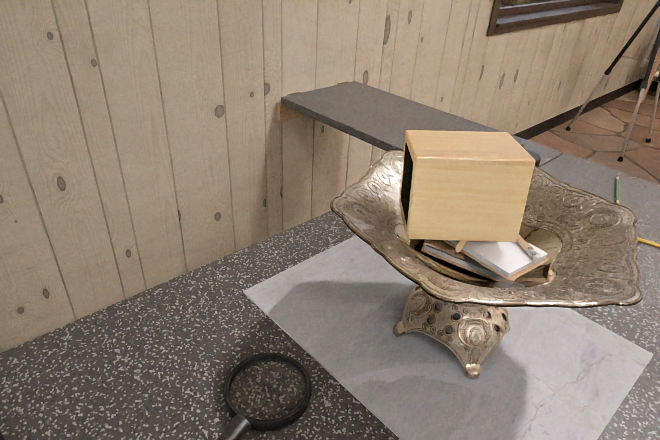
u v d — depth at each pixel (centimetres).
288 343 51.3
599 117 407.5
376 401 45.2
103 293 162.8
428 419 43.8
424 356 50.3
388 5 196.2
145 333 51.6
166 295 56.9
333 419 43.7
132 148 147.3
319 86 189.4
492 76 279.7
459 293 34.6
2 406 43.2
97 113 135.6
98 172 143.3
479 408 45.1
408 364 49.3
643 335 54.9
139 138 147.5
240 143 174.9
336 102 172.1
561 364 50.2
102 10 125.2
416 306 50.6
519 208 40.7
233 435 40.4
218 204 180.3
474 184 39.8
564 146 346.9
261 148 182.8
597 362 50.7
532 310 57.3
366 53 199.5
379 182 50.7
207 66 152.6
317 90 183.5
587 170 131.6
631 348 52.7
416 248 46.6
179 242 175.5
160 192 160.9
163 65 142.7
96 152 140.3
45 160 131.6
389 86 219.8
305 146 198.7
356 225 42.0
